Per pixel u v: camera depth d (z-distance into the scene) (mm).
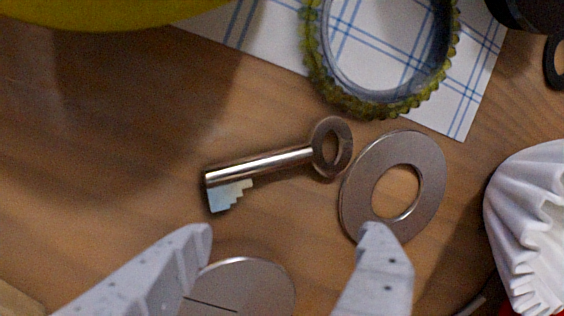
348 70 163
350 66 163
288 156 157
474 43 181
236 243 163
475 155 204
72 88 130
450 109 187
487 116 199
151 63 137
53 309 150
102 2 77
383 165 180
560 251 210
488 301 252
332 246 188
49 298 148
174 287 98
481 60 186
